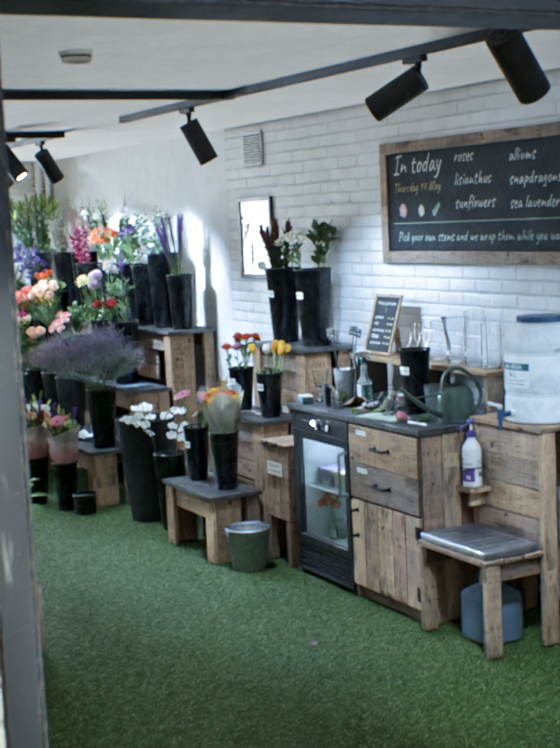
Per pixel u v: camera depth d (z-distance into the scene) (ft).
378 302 22.172
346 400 21.837
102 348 27.503
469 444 18.483
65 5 6.898
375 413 20.215
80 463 28.539
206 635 19.101
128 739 15.316
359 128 22.814
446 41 14.344
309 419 21.325
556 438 18.935
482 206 19.869
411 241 21.643
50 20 11.842
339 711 15.960
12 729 6.901
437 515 18.822
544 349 17.629
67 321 30.642
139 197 31.879
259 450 23.072
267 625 19.438
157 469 25.349
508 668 17.165
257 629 19.180
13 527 6.813
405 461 18.876
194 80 17.566
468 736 14.991
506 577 17.496
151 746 15.164
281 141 25.349
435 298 21.280
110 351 28.023
